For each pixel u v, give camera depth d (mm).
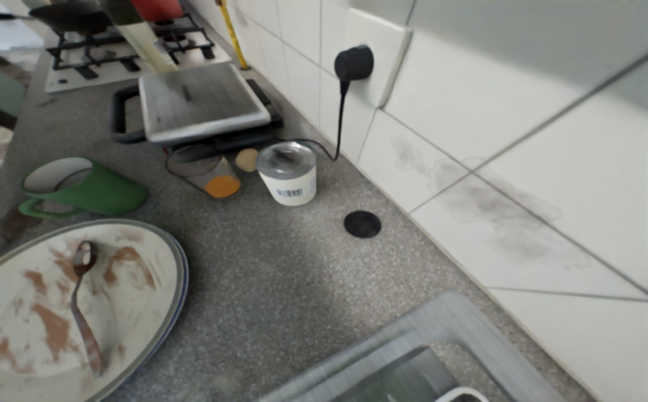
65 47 593
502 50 125
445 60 155
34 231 302
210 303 247
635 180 108
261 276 265
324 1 230
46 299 237
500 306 243
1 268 246
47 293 241
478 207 200
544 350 220
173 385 205
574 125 116
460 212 224
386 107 235
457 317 237
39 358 206
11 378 196
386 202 332
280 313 241
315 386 203
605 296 148
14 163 383
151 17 699
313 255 281
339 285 259
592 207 128
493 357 216
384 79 200
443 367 215
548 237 160
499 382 204
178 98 350
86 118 464
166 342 225
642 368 152
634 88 94
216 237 297
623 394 175
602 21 92
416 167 245
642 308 133
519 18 112
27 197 338
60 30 647
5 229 304
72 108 487
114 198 286
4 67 2440
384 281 262
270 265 273
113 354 203
